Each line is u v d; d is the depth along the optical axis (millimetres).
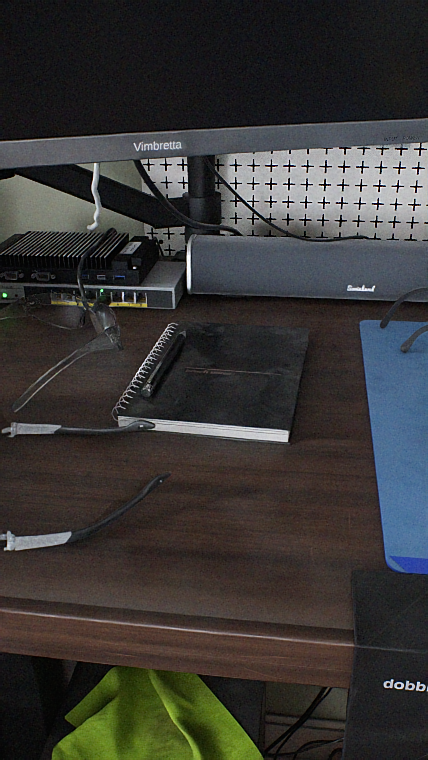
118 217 1067
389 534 455
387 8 578
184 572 429
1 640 415
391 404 610
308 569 429
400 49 603
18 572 430
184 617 396
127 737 906
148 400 598
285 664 390
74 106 552
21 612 402
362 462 534
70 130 562
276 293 841
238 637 386
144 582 421
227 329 735
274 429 553
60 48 524
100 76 545
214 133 598
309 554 442
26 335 764
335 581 420
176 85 566
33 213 1082
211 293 856
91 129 567
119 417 580
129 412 580
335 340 740
